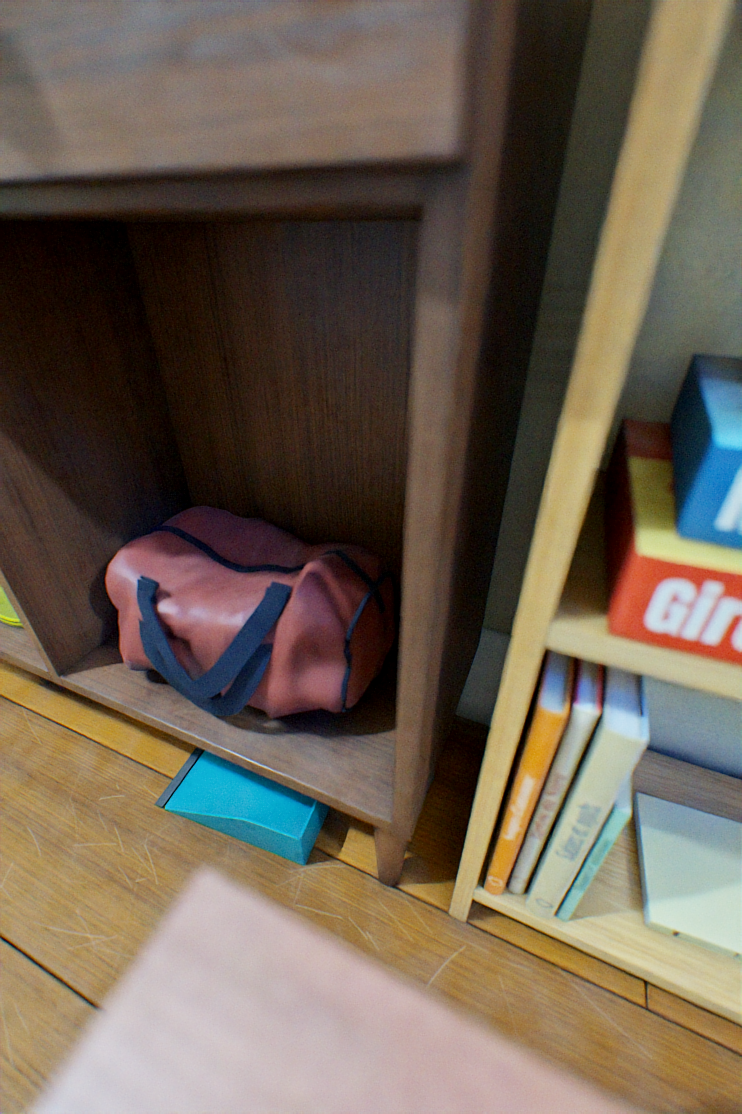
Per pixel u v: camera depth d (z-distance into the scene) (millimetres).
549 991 456
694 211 347
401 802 388
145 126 175
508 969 470
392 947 485
